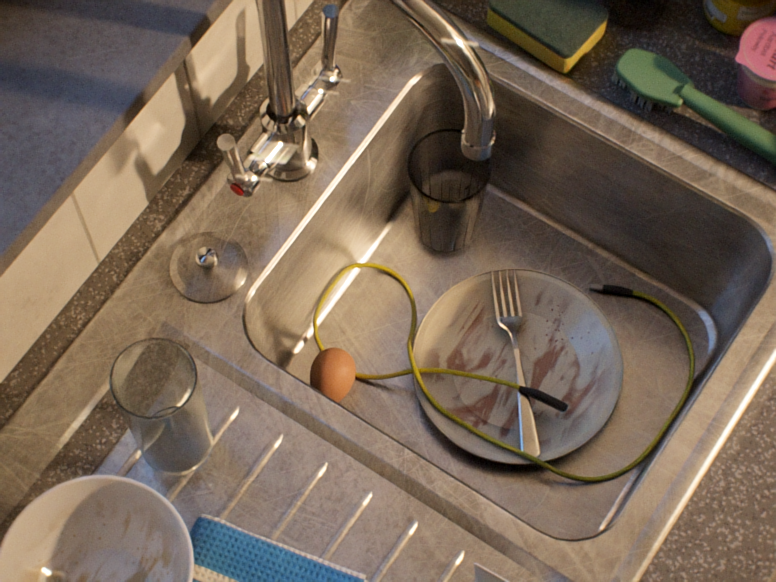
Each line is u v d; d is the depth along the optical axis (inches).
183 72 54.87
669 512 53.17
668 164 58.44
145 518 52.27
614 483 60.72
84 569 52.57
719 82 59.89
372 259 64.57
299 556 52.76
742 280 59.98
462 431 60.91
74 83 51.34
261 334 59.10
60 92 51.21
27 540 51.45
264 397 55.18
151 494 51.11
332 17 54.77
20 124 50.76
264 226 57.61
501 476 60.87
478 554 52.98
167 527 51.76
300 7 60.70
